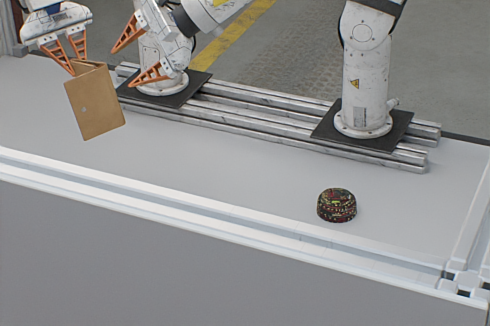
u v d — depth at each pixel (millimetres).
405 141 1913
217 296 575
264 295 556
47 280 645
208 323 592
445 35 4125
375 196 1745
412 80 3759
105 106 1497
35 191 599
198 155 1889
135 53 4049
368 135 1835
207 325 594
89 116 1491
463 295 505
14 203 615
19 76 2222
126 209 574
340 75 3814
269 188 1778
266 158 1872
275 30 4220
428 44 4049
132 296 612
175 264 576
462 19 4271
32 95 2135
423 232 1644
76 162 1878
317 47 4052
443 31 4162
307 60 3944
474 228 547
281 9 4429
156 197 587
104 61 3988
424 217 1683
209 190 1777
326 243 544
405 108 3559
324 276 525
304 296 541
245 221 564
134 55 4032
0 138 1969
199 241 556
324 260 525
